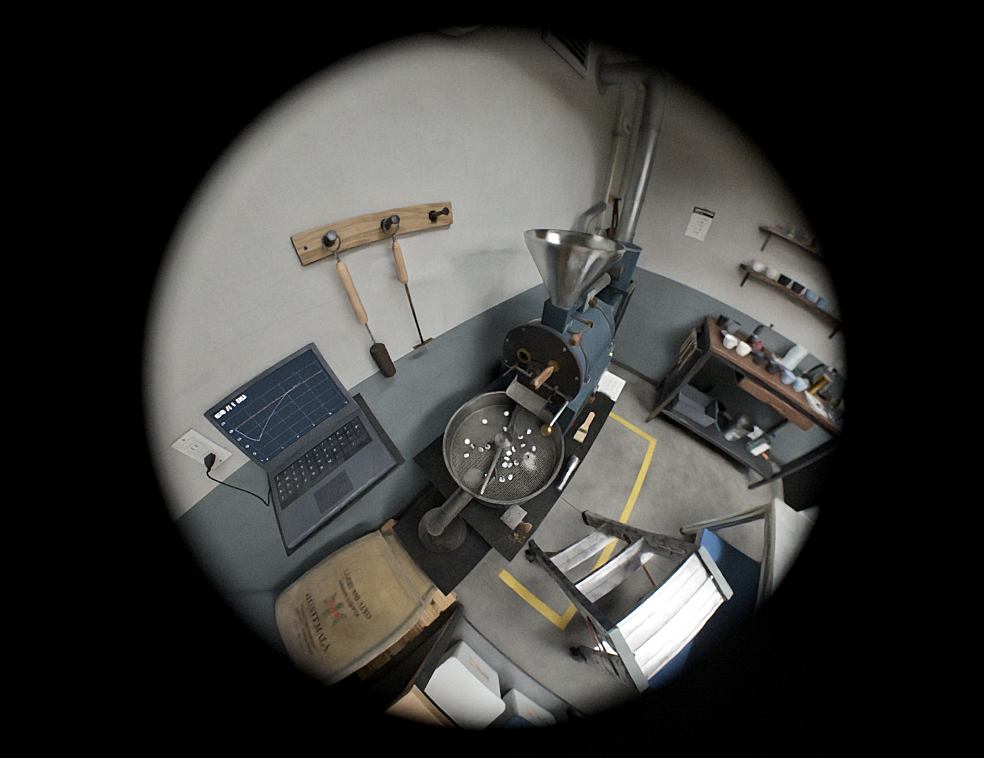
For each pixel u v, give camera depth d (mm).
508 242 696
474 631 636
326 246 309
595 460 1390
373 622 454
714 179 716
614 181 1042
